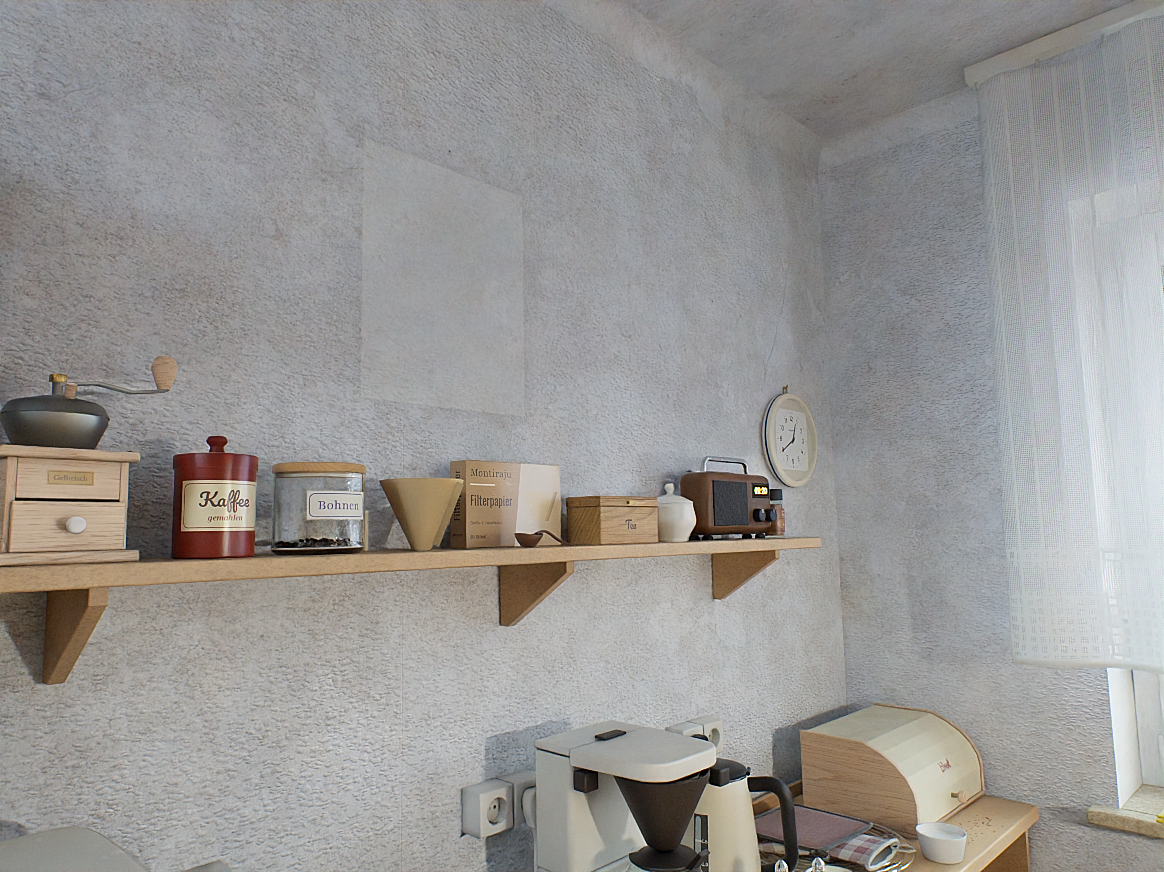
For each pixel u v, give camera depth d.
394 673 1.171
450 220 1.322
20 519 0.731
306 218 1.137
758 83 1.921
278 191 1.111
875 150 2.167
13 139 0.892
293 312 1.110
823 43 1.767
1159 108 1.588
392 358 1.218
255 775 1.017
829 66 1.856
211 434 1.016
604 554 1.235
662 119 1.771
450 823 1.216
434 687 1.218
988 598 1.896
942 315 2.014
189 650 0.974
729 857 1.286
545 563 1.250
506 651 1.323
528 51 1.489
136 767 0.922
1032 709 1.816
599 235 1.585
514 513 1.256
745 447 1.889
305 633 1.081
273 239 1.099
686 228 1.799
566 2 1.568
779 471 1.937
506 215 1.412
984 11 1.667
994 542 1.895
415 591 1.209
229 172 1.064
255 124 1.096
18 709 0.848
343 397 1.153
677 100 1.819
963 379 1.969
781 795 1.326
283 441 1.083
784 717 1.903
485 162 1.388
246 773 1.009
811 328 2.173
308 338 1.123
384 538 1.180
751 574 1.677
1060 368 1.715
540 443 1.420
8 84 0.893
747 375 1.923
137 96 0.990
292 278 1.114
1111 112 1.672
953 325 1.994
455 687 1.245
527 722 1.341
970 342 1.963
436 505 1.081
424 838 1.182
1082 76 1.726
